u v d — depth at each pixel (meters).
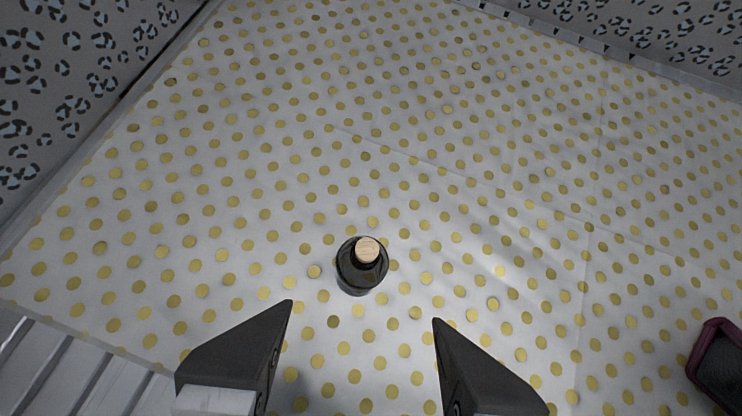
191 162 0.316
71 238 0.278
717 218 0.354
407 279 0.294
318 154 0.334
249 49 0.376
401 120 0.360
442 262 0.304
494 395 0.110
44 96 0.270
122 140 0.317
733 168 0.384
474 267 0.305
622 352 0.289
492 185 0.341
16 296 0.257
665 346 0.295
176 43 0.370
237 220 0.299
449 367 0.133
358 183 0.326
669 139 0.391
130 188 0.300
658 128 0.395
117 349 0.251
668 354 0.293
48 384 0.239
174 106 0.338
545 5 0.432
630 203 0.350
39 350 0.246
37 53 0.255
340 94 0.365
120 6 0.303
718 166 0.382
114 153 0.311
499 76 0.401
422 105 0.371
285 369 0.257
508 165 0.352
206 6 0.396
